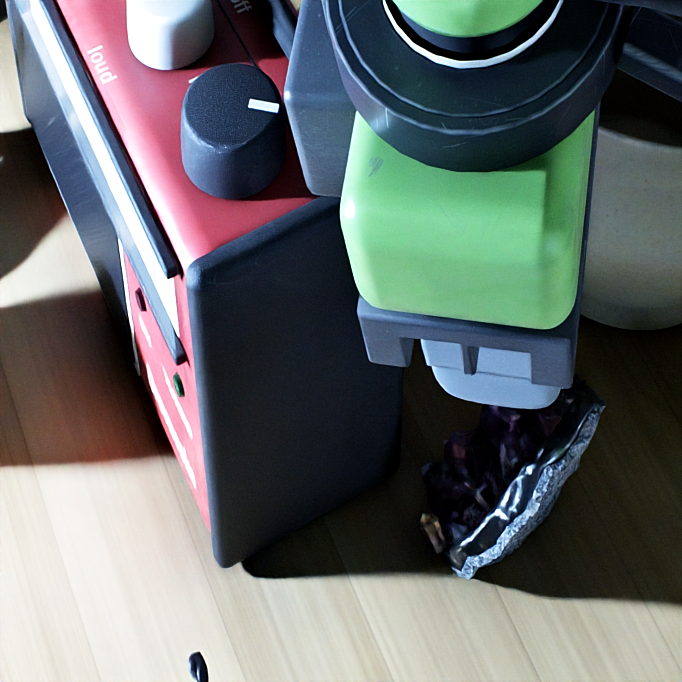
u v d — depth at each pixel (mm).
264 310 431
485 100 311
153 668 483
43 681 480
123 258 493
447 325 346
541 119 309
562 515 514
